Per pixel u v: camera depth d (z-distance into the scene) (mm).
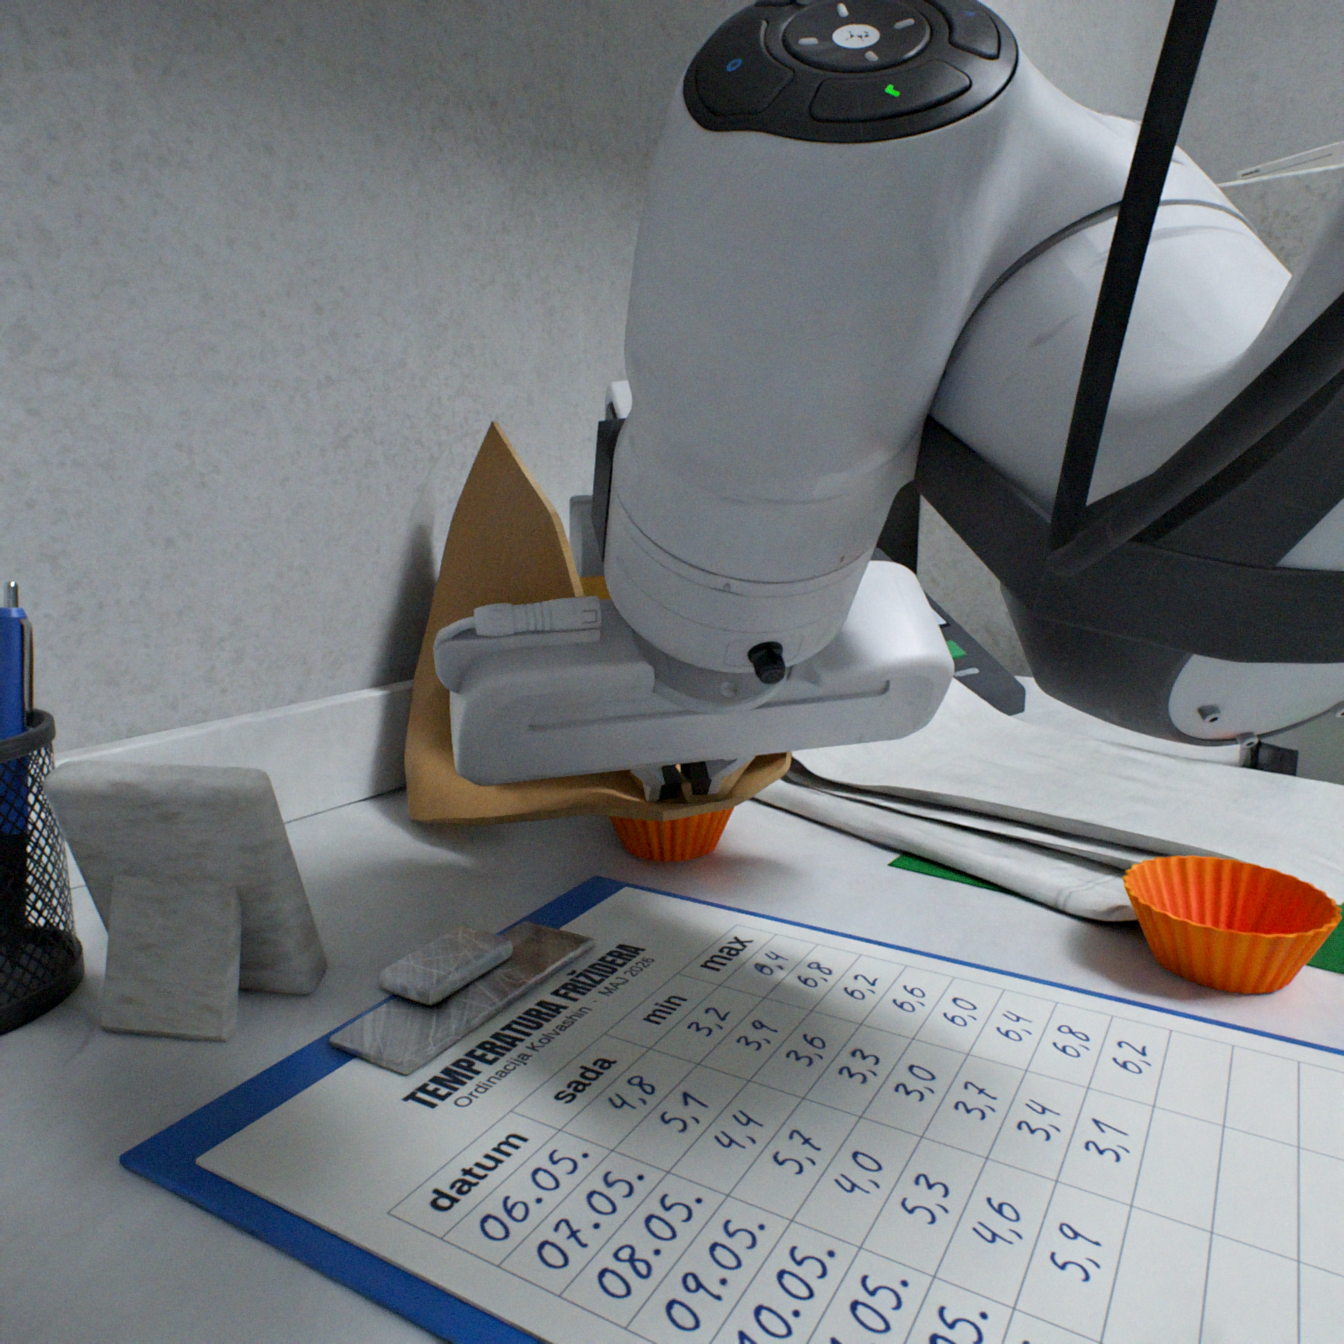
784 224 222
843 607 338
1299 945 356
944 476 287
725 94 224
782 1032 338
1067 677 252
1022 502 240
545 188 676
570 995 362
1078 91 1470
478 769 407
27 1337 229
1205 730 248
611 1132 288
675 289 247
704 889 463
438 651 366
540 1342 222
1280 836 497
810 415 255
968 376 275
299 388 551
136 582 494
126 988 349
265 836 335
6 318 440
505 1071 317
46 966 363
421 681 591
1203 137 2016
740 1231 251
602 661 373
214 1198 266
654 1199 262
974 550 266
